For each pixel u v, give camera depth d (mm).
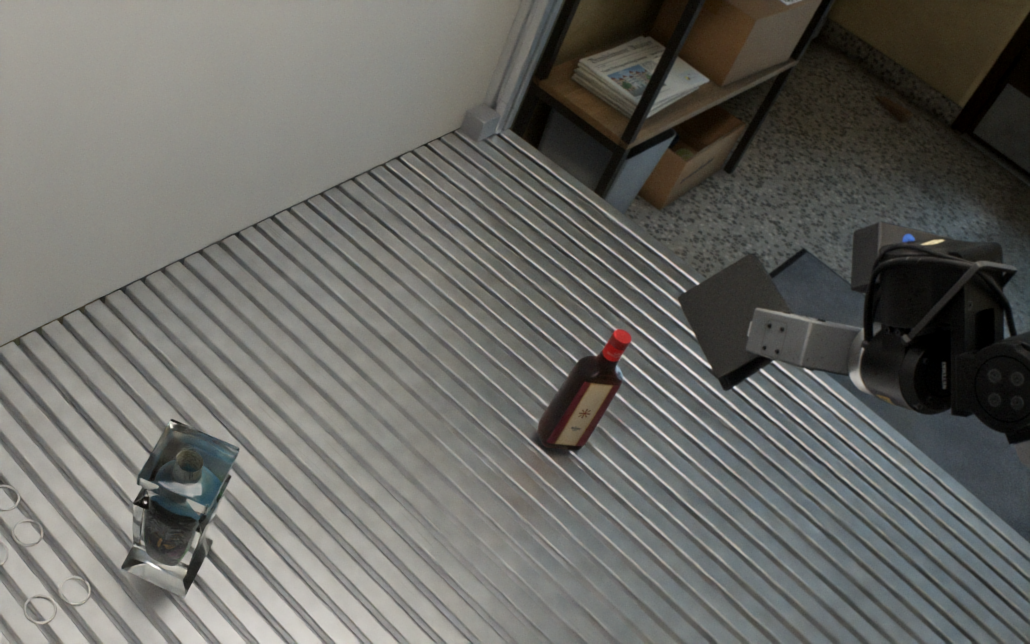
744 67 2761
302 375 1328
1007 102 3434
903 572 1239
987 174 3462
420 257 1483
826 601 1201
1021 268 3157
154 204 1298
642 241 1554
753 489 1292
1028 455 656
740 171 3246
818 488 1304
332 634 1110
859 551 1251
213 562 1161
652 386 1385
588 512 1241
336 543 1178
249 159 1361
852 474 1325
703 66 2776
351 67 1365
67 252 1254
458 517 1216
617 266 1510
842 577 1225
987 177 3450
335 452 1253
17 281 1231
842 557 1243
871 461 1344
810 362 794
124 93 1132
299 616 1133
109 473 1200
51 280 1270
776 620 1178
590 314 1454
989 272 685
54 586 1111
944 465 2586
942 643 1183
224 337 1341
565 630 1153
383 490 1227
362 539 1184
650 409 1351
